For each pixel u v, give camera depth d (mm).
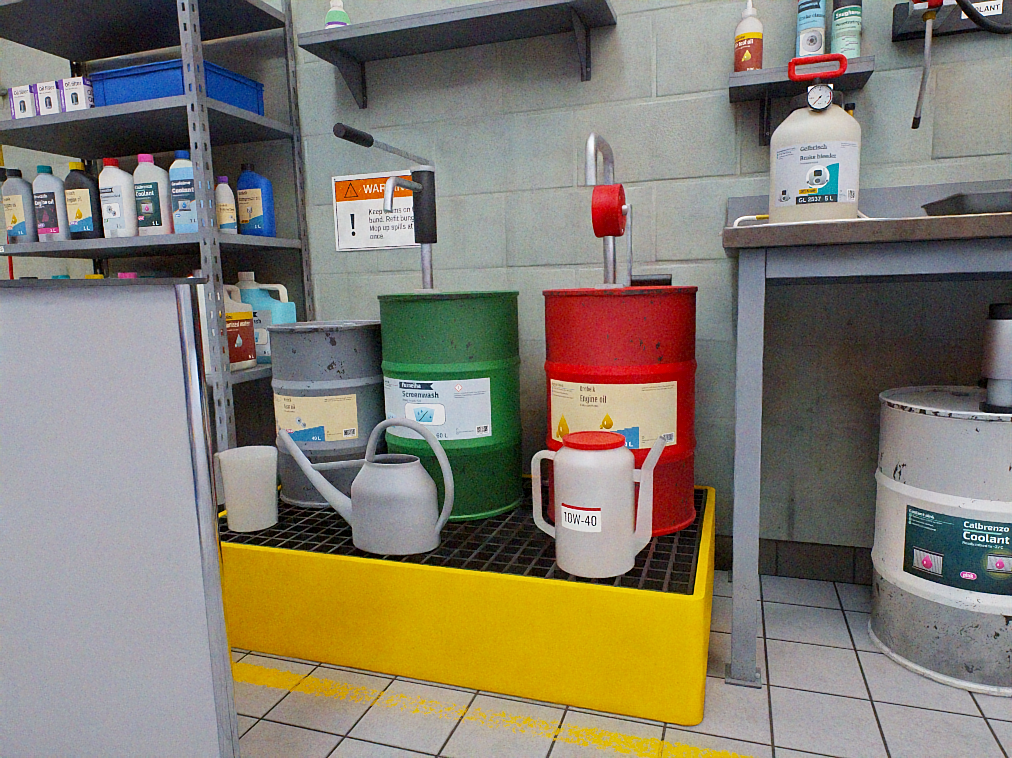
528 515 1751
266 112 2257
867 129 1719
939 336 1733
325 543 1599
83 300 880
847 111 1428
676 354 1546
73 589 898
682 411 1581
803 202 1389
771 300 1847
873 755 1209
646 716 1319
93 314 890
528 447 2133
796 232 1250
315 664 1554
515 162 2016
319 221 2253
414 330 1664
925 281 1682
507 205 2042
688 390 1595
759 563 1951
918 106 1596
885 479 1503
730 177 1837
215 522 1022
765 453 1909
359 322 2101
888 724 1291
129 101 1957
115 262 2552
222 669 1047
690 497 1650
